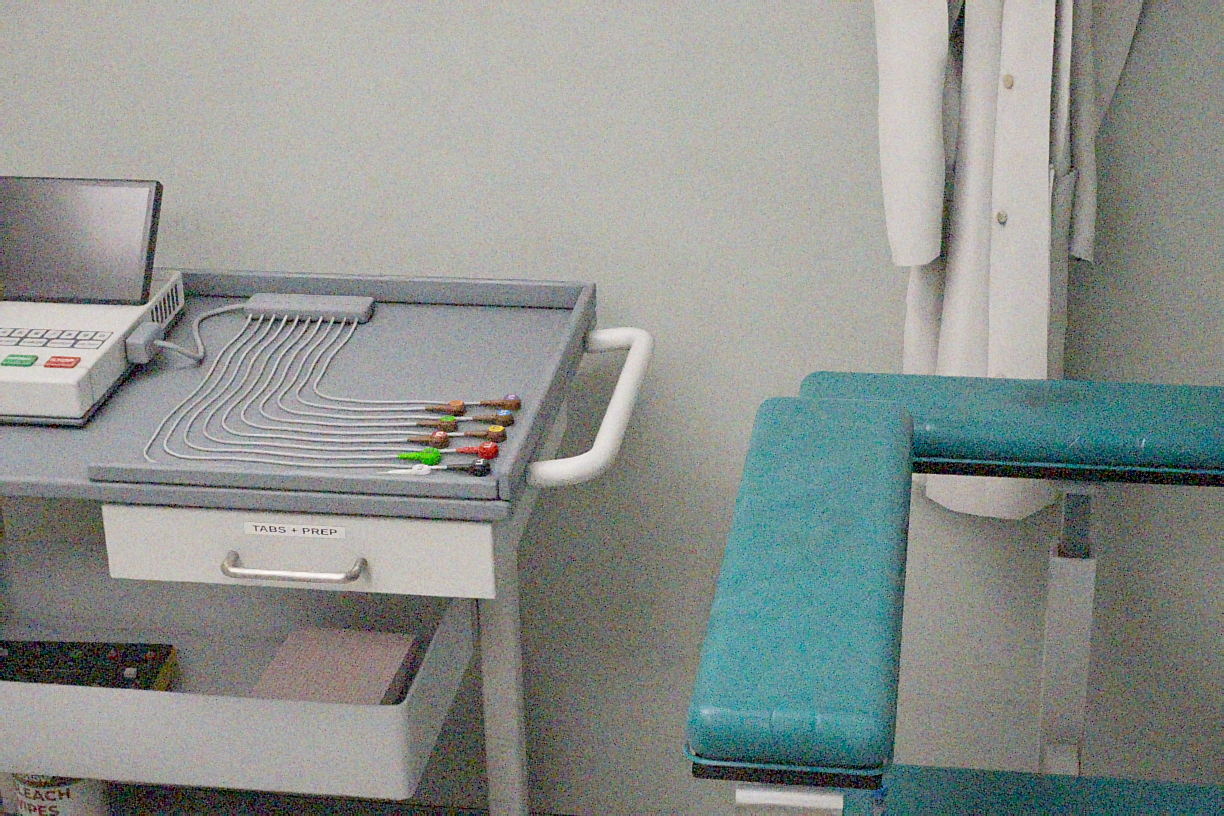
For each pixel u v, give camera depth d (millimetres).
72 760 2189
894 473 1775
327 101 2344
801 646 1521
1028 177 2132
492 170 2348
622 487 2482
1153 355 2321
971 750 2555
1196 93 2200
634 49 2269
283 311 2299
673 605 2535
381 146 2356
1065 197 2165
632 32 2262
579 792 2663
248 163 2387
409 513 1921
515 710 2449
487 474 1951
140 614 2460
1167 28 2178
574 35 2273
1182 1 2165
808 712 1445
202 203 2415
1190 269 2276
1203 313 2294
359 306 2291
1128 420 1992
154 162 2404
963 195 2187
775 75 2258
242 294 2368
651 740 2616
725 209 2326
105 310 2202
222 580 1984
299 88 2342
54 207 2244
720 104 2279
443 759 2673
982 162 2163
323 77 2333
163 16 2332
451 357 2204
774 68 2255
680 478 2466
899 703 2543
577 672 2592
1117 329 2315
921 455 2009
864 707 1447
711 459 2450
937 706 2537
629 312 2392
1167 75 2197
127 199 2235
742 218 2327
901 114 2155
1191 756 2514
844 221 2312
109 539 1984
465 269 2400
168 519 1966
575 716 2618
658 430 2445
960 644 2499
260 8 2312
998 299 2196
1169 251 2272
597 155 2323
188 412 2092
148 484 1952
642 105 2293
